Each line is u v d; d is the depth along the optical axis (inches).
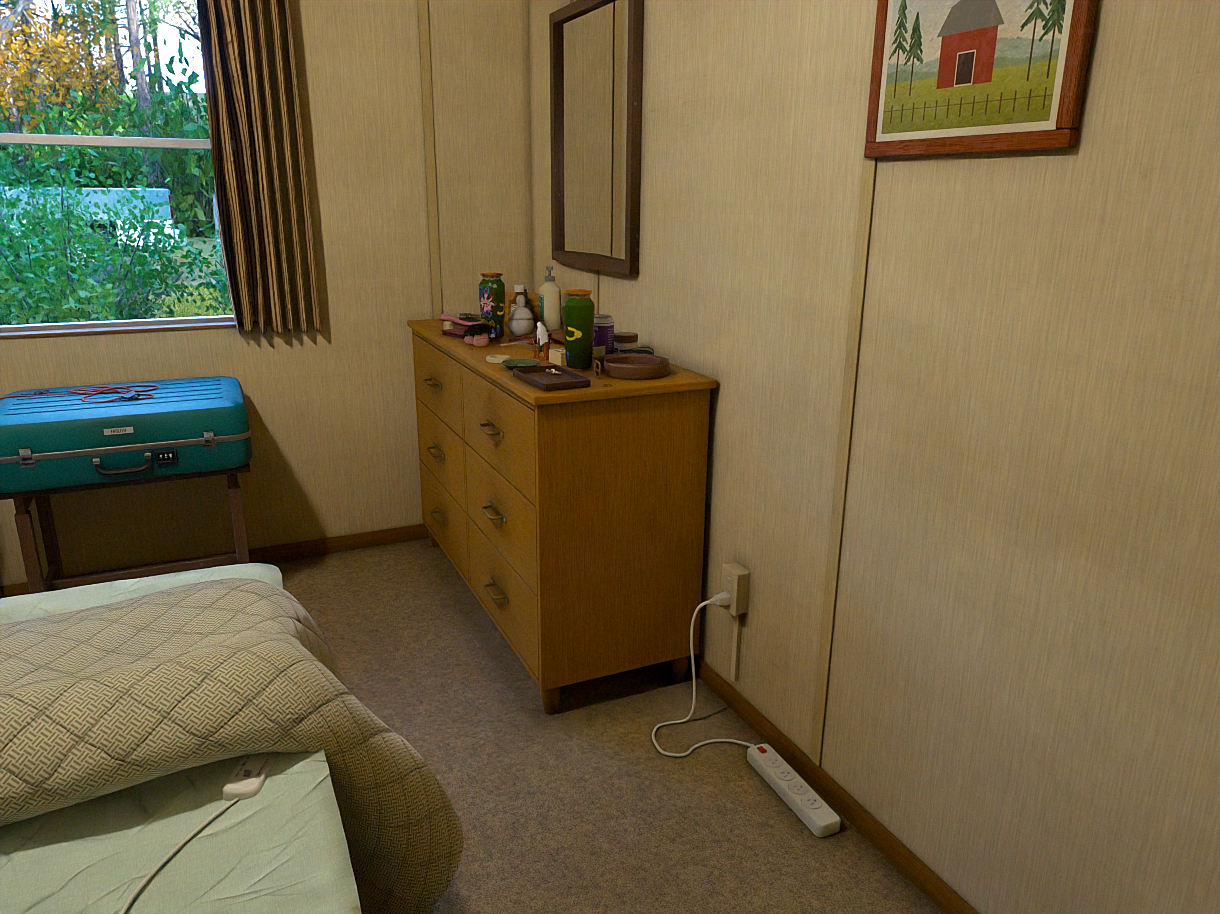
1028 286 51.37
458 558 110.52
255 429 117.11
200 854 37.45
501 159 121.43
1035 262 50.75
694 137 83.08
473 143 119.23
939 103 55.02
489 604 99.24
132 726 39.89
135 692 41.13
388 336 121.33
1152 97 43.58
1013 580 54.81
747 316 78.39
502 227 124.05
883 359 63.15
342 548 126.39
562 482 79.87
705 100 80.62
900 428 62.38
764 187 73.87
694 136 83.06
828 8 64.21
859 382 65.78
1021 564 54.11
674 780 77.78
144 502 113.66
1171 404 44.47
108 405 94.78
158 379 110.49
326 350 118.29
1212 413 42.68
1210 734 44.58
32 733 38.97
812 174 67.99
